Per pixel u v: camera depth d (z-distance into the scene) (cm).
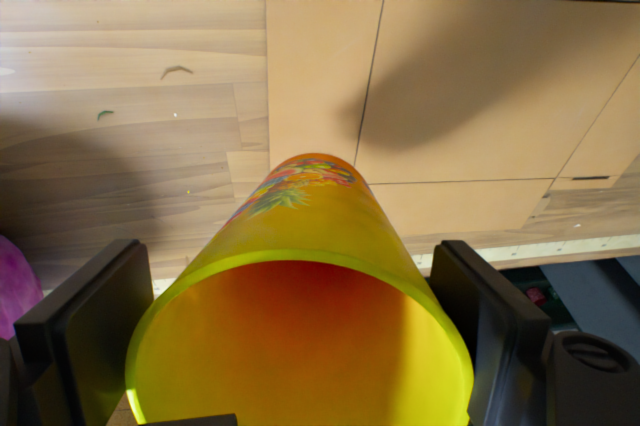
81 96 20.1
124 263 8.5
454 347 7.6
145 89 20.2
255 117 22.3
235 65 20.0
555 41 21.1
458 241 9.9
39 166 22.8
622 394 5.2
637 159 29.2
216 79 20.4
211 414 10.9
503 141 25.8
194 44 18.9
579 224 34.4
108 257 8.4
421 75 21.5
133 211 26.3
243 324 14.4
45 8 17.0
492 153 26.5
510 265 38.0
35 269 29.3
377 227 9.8
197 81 20.3
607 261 139.3
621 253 39.2
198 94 20.8
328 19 18.7
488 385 7.4
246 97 21.3
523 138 25.9
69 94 19.9
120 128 21.7
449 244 9.7
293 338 15.3
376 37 19.8
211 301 13.0
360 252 7.4
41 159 22.5
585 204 32.4
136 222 27.1
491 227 32.6
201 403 10.8
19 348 6.6
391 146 24.9
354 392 12.5
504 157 26.9
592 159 28.2
